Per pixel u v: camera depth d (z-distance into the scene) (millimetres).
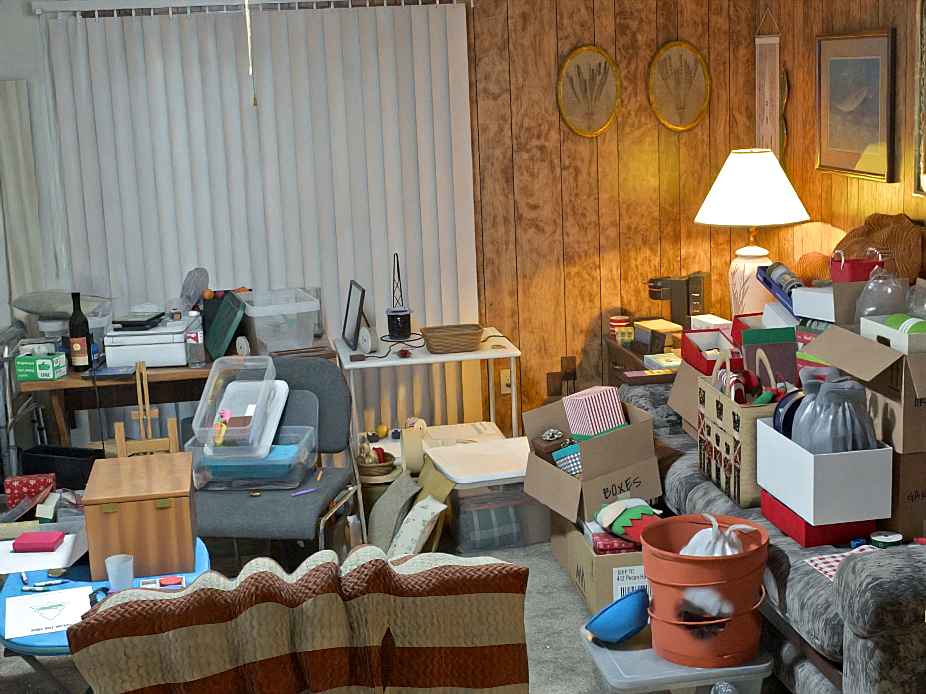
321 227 6018
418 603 1963
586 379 6459
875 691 3348
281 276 6039
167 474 3780
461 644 1974
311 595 1935
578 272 6355
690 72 6250
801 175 5899
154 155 5840
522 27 6099
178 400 5568
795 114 5912
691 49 6224
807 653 3774
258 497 4469
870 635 3318
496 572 2006
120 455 5131
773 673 4068
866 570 3307
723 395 4357
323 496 4455
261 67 5852
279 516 4375
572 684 4058
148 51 5760
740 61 6292
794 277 4983
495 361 6370
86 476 5116
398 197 6059
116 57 5748
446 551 5222
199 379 5461
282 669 1905
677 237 6401
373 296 6121
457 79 6001
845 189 5484
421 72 5969
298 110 5911
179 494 3624
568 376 6436
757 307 5648
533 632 4443
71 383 5093
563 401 4851
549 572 4960
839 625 3525
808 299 4447
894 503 3919
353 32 5891
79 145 5780
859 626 3322
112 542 3618
